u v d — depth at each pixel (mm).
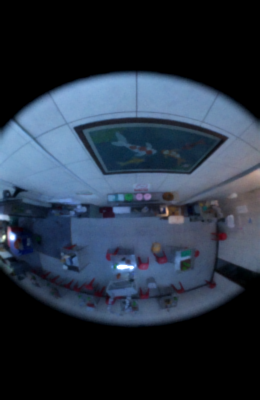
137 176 773
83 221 2596
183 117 187
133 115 201
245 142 186
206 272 1735
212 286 1077
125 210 1549
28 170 399
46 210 2606
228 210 1952
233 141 224
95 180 799
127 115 200
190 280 1679
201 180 833
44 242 2216
